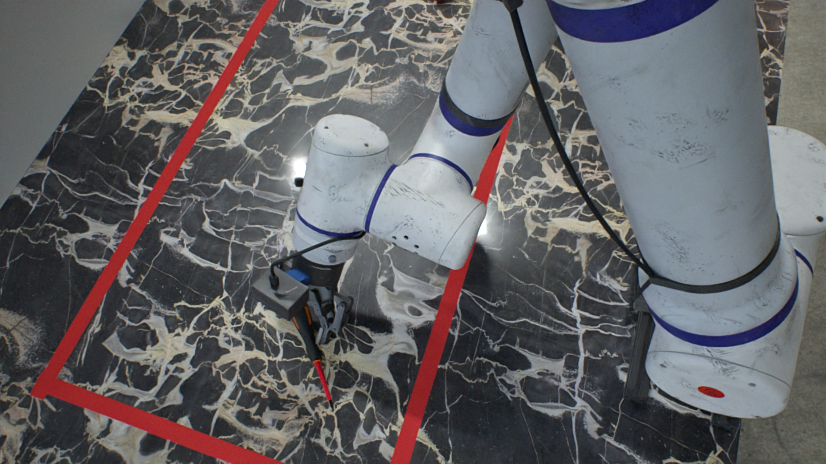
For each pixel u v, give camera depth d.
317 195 0.879
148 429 1.011
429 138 0.908
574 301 1.077
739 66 0.450
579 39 0.444
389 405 1.013
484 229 1.143
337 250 0.926
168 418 1.018
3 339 1.089
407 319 1.075
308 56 1.339
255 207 1.183
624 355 1.032
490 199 1.170
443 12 1.378
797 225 0.768
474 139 0.875
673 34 0.413
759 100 0.493
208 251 1.147
